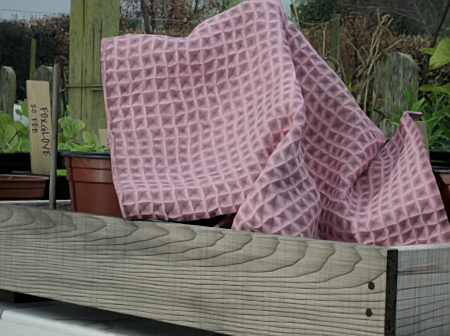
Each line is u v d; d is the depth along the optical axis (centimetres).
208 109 80.7
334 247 63.7
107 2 248.9
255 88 80.3
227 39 82.0
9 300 87.4
